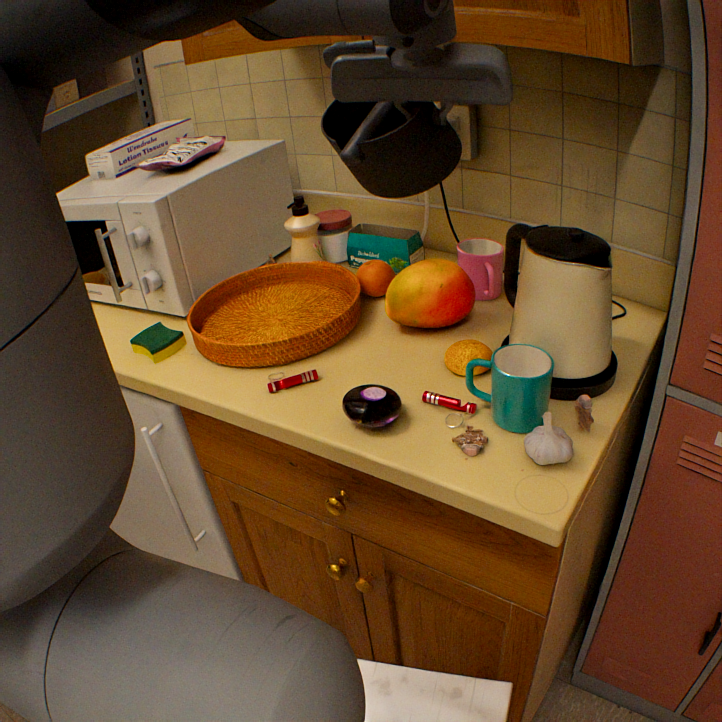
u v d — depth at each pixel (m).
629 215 0.952
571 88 0.811
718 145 0.536
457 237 1.100
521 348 0.827
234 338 1.055
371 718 0.632
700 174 0.583
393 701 0.642
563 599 1.020
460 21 0.583
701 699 1.309
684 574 1.088
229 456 1.087
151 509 1.433
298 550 1.197
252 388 0.963
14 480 0.161
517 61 0.815
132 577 0.272
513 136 0.950
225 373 0.997
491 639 1.061
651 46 0.581
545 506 0.767
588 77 0.776
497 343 0.992
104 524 0.204
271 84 1.077
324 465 0.953
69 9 0.095
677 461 0.928
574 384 0.878
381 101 0.585
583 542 0.974
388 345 1.006
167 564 0.289
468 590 0.984
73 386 0.170
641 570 1.147
